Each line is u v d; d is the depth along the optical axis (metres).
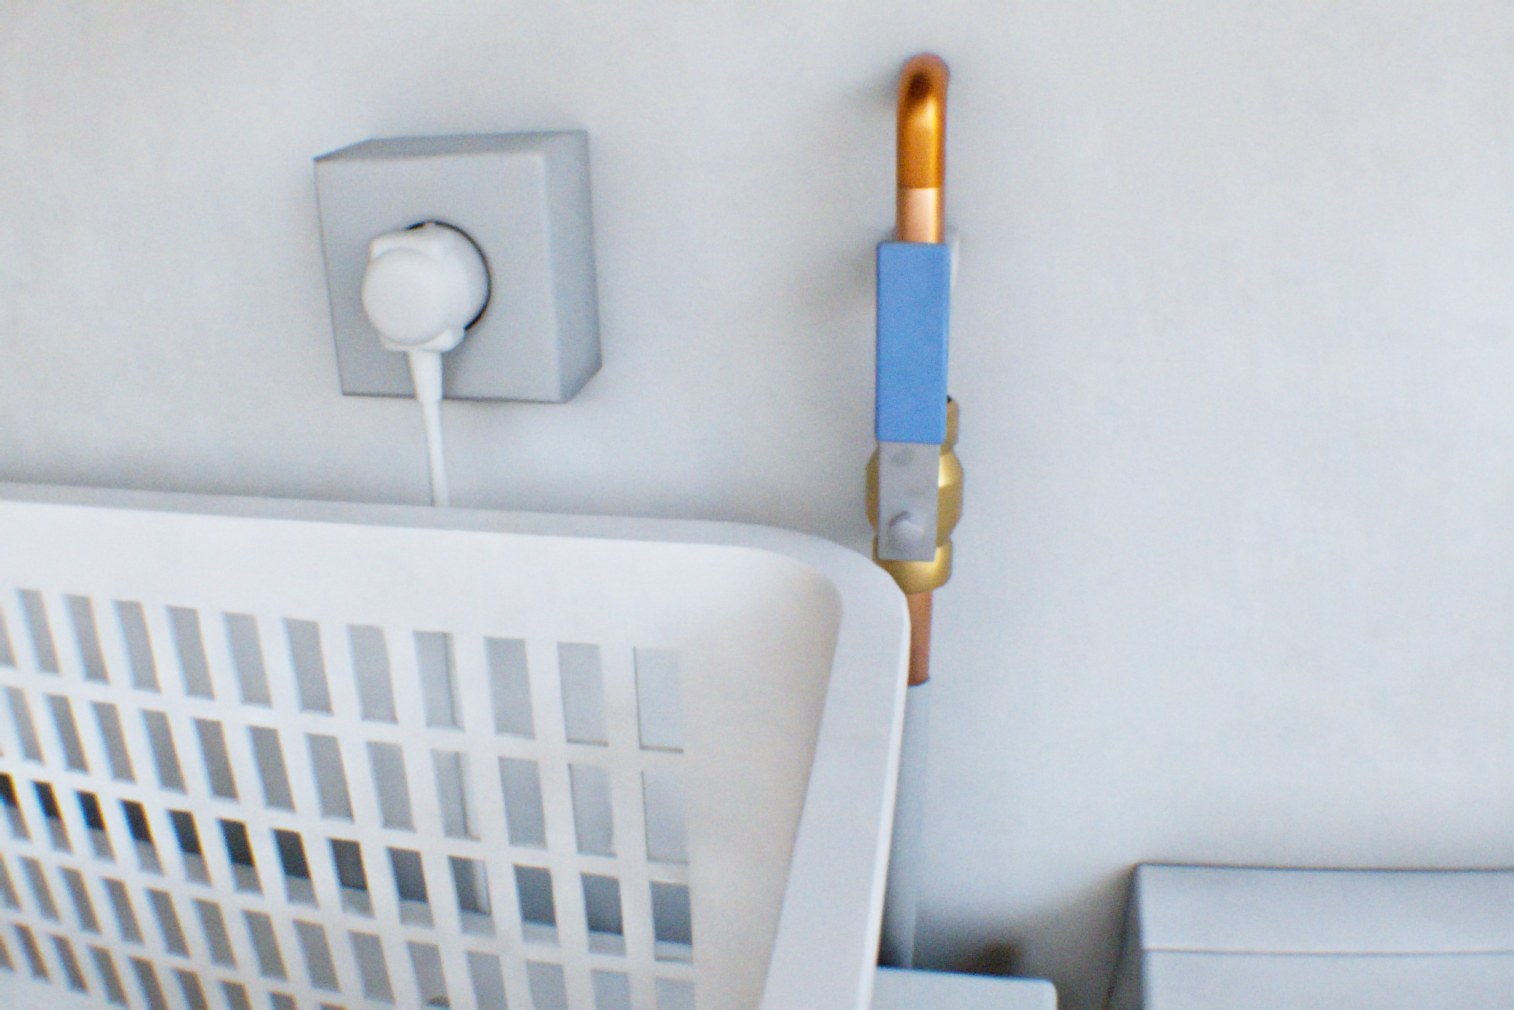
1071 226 0.389
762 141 0.399
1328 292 0.378
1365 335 0.380
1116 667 0.447
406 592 0.300
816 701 0.276
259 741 0.554
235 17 0.417
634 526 0.292
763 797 0.299
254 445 0.488
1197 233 0.380
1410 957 0.407
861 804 0.194
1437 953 0.408
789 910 0.172
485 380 0.407
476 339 0.401
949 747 0.475
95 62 0.435
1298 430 0.398
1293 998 0.397
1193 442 0.408
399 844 0.330
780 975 0.160
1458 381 0.378
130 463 0.507
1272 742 0.446
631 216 0.418
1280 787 0.452
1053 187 0.385
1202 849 0.471
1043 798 0.476
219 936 0.458
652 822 0.521
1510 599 0.402
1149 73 0.364
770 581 0.279
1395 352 0.380
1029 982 0.433
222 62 0.425
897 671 0.230
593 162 0.413
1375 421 0.390
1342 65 0.349
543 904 0.555
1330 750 0.442
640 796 0.309
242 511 0.306
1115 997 0.481
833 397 0.429
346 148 0.407
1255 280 0.382
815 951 0.164
